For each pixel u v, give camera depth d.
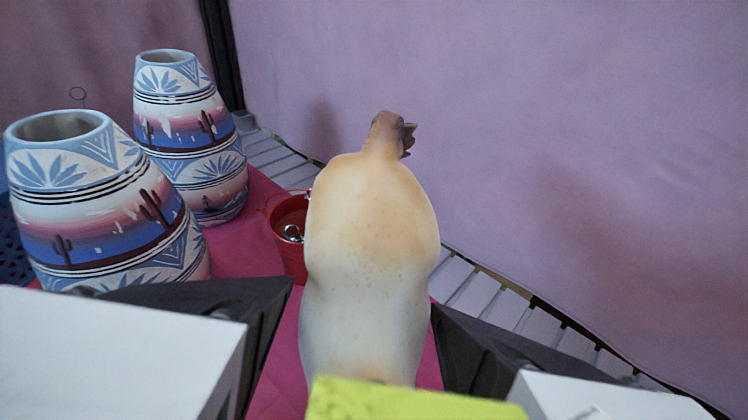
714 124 0.298
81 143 0.254
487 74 0.399
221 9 0.673
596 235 0.409
